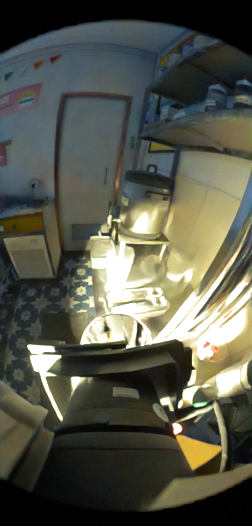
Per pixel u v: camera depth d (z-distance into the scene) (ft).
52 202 4.065
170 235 2.955
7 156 2.776
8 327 3.186
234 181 1.239
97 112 2.811
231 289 0.644
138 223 2.059
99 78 1.633
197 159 1.777
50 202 3.870
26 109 1.804
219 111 0.393
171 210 2.816
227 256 0.705
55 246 4.936
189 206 2.231
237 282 0.605
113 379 0.194
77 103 2.378
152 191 1.719
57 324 3.735
